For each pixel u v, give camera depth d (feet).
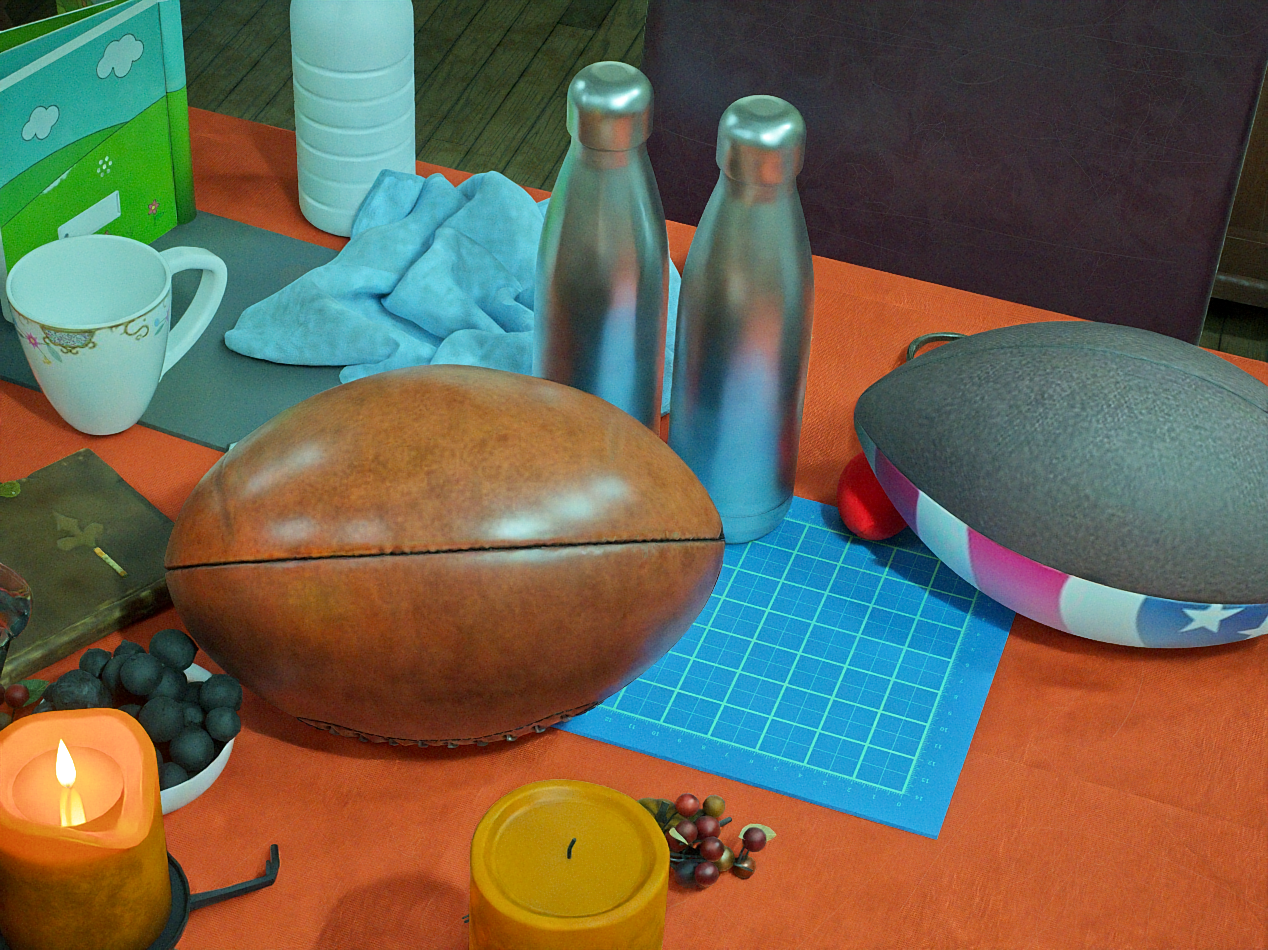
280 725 3.912
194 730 3.657
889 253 5.284
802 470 4.494
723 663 4.063
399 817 3.768
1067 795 3.874
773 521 4.266
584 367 4.125
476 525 3.497
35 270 4.386
